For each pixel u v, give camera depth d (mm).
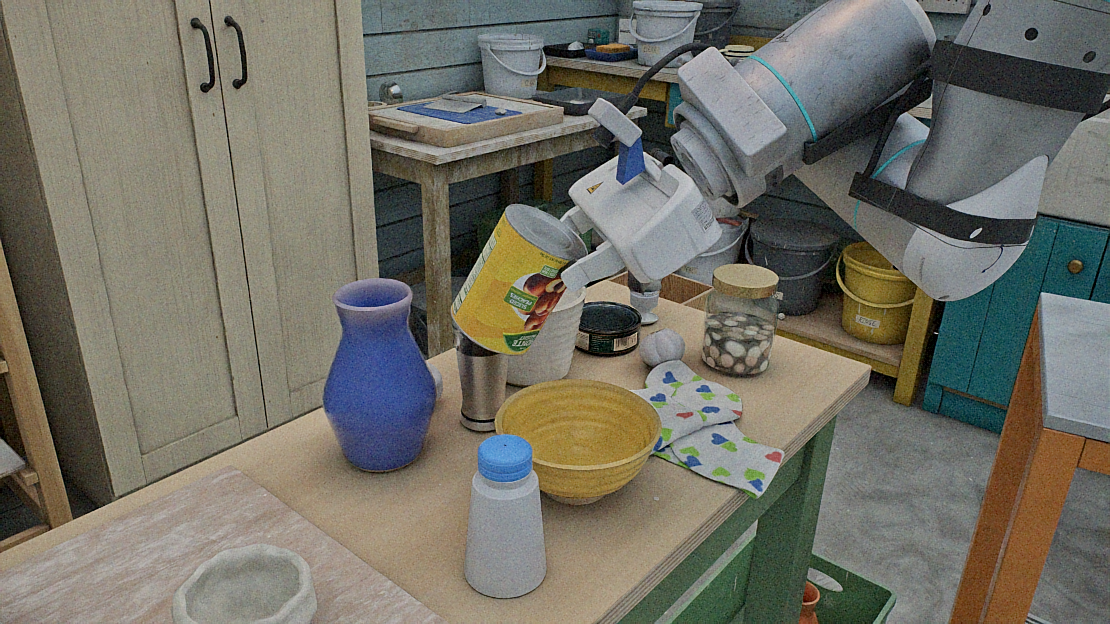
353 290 712
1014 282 2139
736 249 2850
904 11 620
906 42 622
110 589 577
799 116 627
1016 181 593
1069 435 771
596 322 958
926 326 2331
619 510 689
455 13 2711
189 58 1685
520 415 730
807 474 943
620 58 2825
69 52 1522
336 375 695
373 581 590
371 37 2487
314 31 1893
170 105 1689
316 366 2166
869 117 648
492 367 764
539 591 601
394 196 2727
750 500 843
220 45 1726
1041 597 1729
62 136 1544
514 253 642
